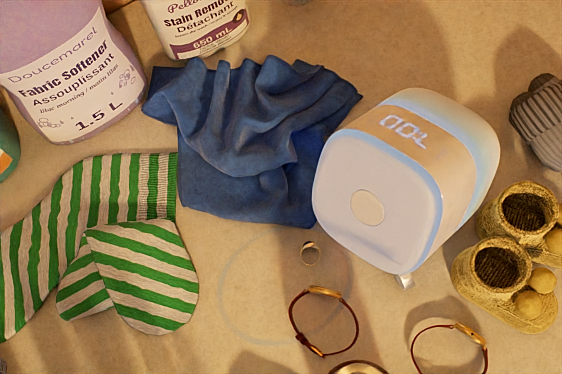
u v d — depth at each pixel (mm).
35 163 756
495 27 756
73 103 690
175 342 681
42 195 743
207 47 757
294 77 732
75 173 741
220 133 725
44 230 722
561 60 736
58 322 698
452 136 588
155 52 786
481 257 676
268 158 693
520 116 678
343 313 674
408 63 752
